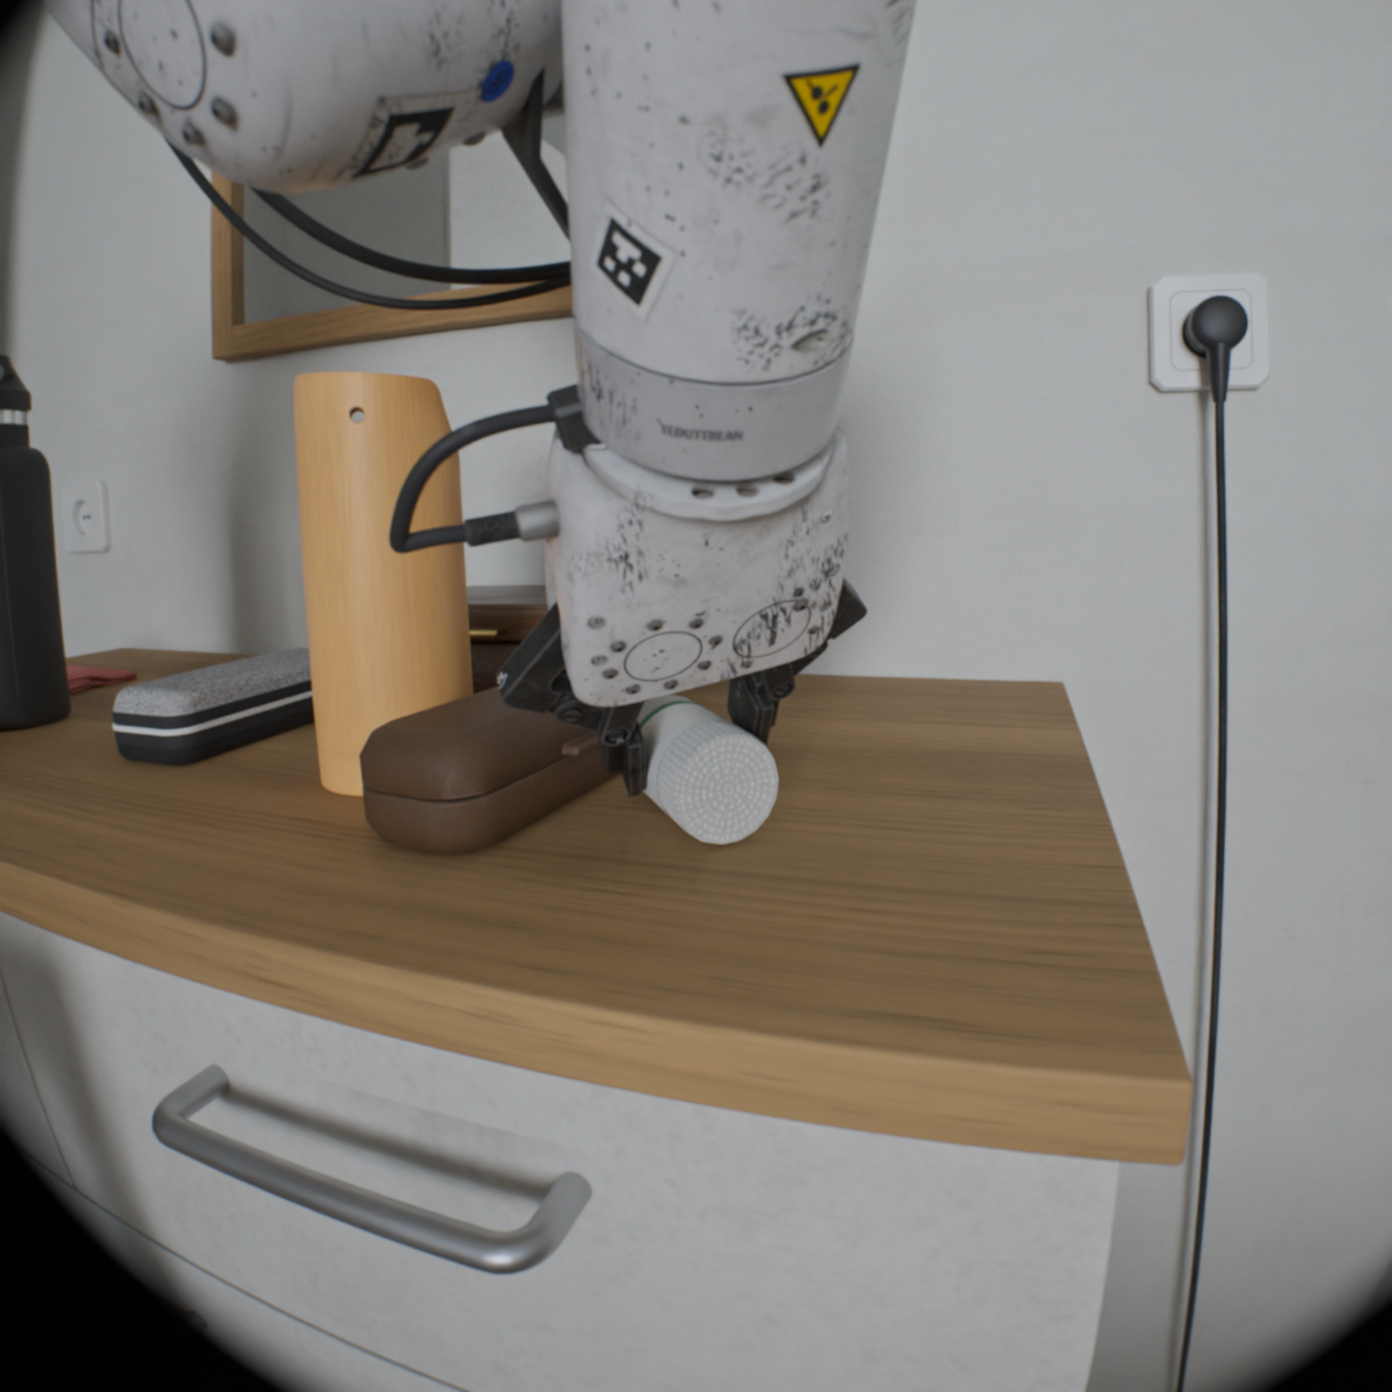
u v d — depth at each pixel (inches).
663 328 7.20
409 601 15.40
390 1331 11.04
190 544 32.72
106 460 33.84
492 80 6.60
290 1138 11.04
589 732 14.95
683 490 8.67
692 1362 9.52
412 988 9.23
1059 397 23.32
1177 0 21.37
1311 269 21.20
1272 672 22.42
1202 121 21.57
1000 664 24.43
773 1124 8.83
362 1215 8.84
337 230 28.83
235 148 5.71
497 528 9.26
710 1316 9.35
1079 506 23.44
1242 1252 23.81
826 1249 8.82
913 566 24.86
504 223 26.98
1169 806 23.48
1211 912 23.38
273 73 5.19
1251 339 21.46
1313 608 21.98
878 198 7.32
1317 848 22.43
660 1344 9.61
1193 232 21.95
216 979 10.20
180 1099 10.48
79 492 33.95
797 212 6.56
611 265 7.03
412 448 15.31
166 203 31.74
